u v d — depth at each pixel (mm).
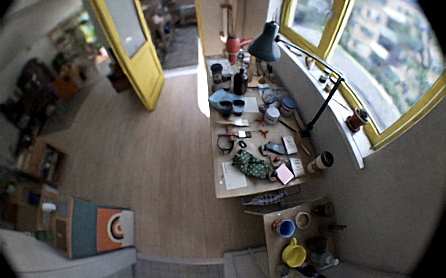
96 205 791
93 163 1535
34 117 1901
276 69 1070
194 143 1628
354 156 375
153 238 1073
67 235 420
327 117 576
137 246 1011
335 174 526
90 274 367
